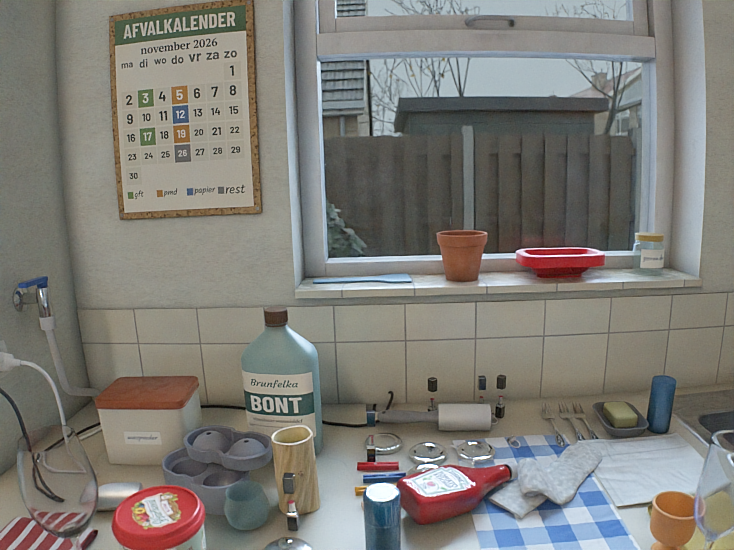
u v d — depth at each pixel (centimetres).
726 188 100.7
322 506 74.6
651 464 78.8
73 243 106.2
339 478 82.2
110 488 74.5
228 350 109.1
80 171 103.1
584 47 108.3
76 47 98.0
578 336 106.9
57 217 101.8
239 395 111.1
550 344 107.3
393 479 80.7
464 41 108.9
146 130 100.4
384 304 106.8
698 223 104.0
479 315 106.4
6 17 80.7
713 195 101.1
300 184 115.8
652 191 115.6
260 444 79.7
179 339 108.9
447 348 107.9
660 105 110.2
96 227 105.4
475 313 106.3
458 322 106.8
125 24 96.2
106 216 104.9
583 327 106.5
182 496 59.2
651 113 113.1
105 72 99.1
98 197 104.1
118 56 97.5
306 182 115.6
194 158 101.3
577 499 72.4
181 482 74.5
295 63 110.7
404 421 97.2
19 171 88.6
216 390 111.0
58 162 101.8
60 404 77.8
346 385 110.0
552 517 68.8
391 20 110.7
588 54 109.4
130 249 106.2
